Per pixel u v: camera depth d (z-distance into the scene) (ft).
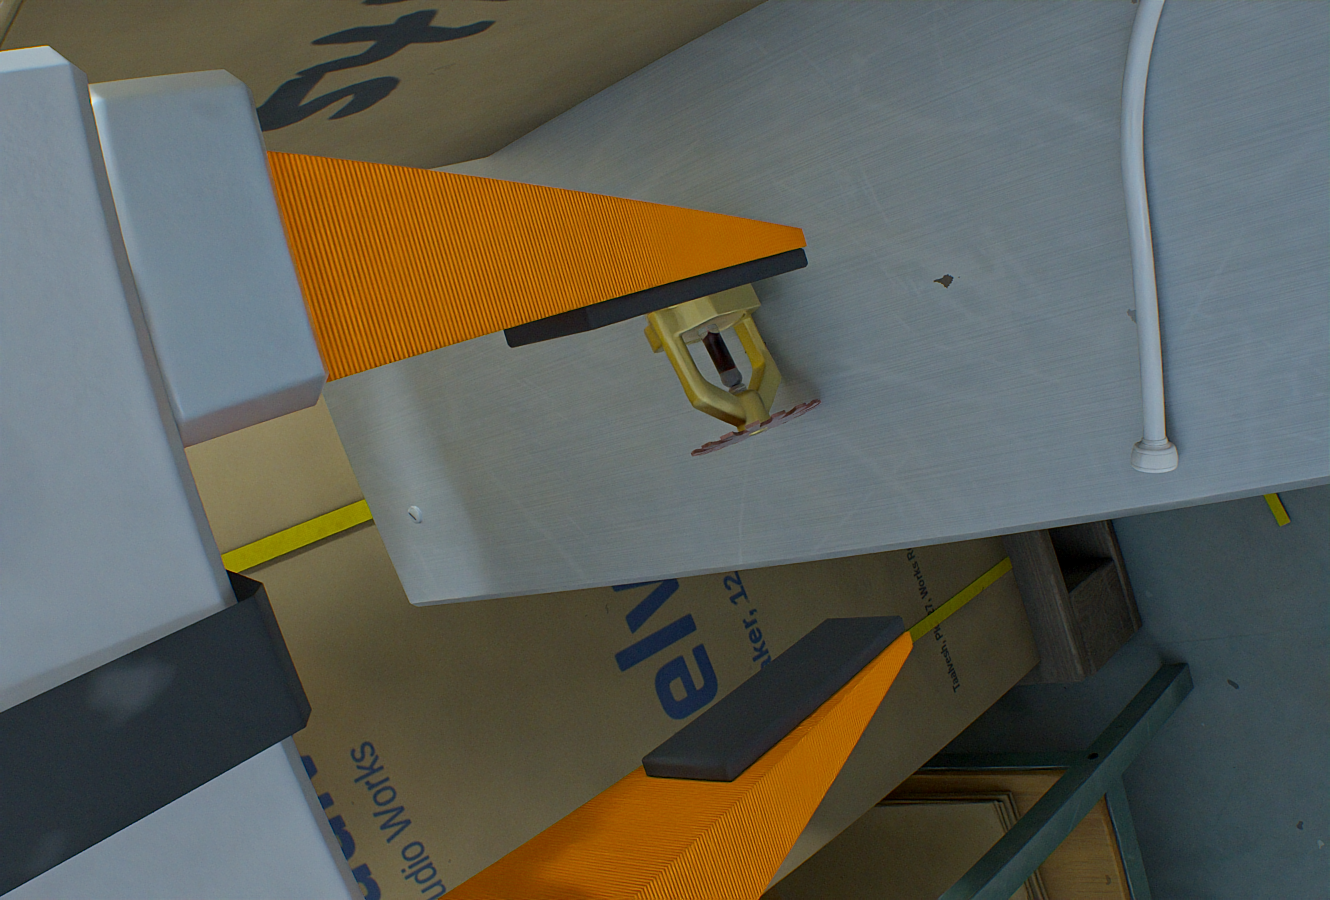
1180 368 0.838
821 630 0.395
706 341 1.063
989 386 0.959
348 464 2.197
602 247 0.285
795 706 0.337
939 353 0.981
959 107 0.887
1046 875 3.436
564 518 1.389
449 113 1.022
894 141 0.937
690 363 1.030
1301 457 0.791
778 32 0.971
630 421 1.259
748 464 1.169
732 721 0.336
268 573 2.055
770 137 1.017
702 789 0.310
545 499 1.401
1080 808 3.108
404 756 2.152
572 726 2.406
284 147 0.926
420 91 0.910
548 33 0.865
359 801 2.073
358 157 1.063
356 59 0.765
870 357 1.030
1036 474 0.956
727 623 2.724
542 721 2.362
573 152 1.181
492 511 1.481
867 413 1.052
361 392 1.596
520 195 0.263
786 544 1.171
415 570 1.658
